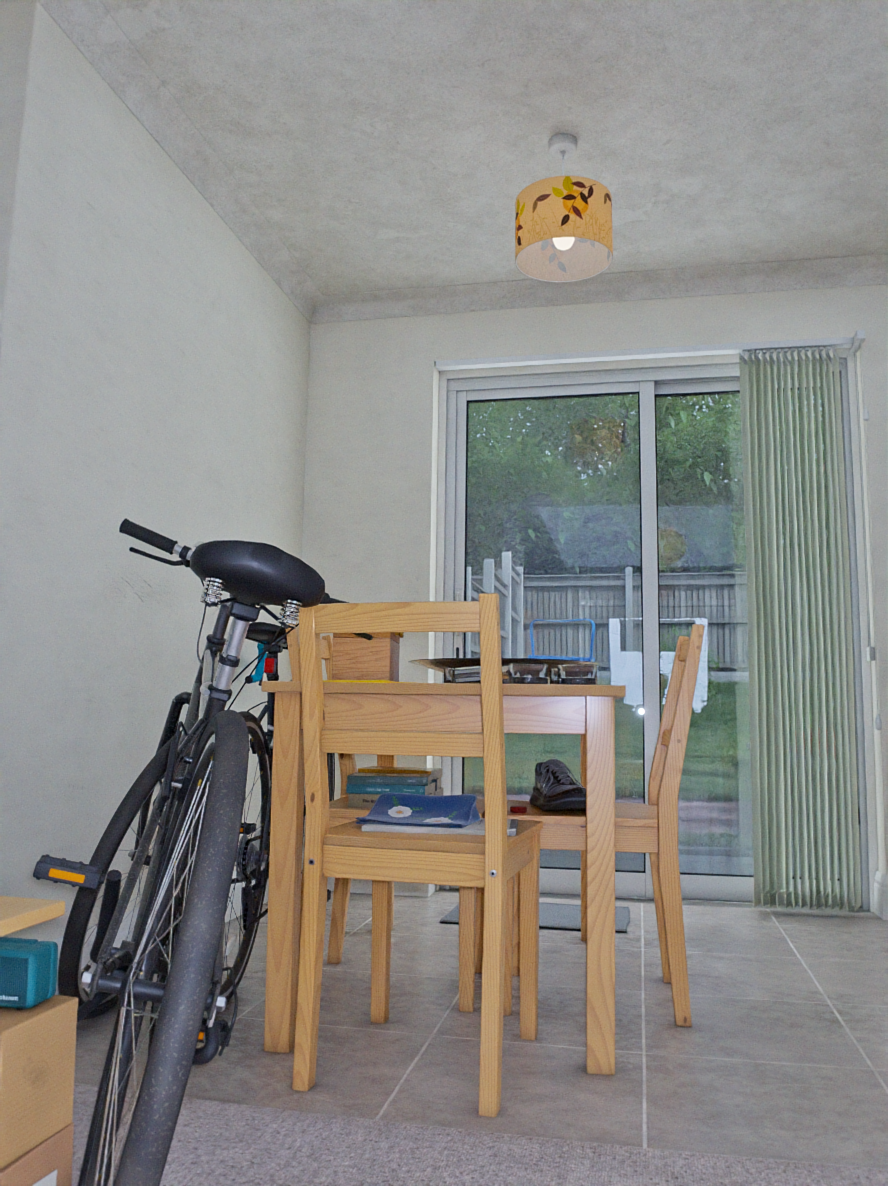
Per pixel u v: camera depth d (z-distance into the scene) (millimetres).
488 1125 1542
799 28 2270
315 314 3910
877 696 3298
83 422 2294
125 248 2490
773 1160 1419
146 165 2599
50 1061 1130
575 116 2645
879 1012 2150
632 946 2774
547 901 3435
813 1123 1553
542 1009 2167
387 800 2001
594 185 2618
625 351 3625
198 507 2901
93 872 1386
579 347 3668
